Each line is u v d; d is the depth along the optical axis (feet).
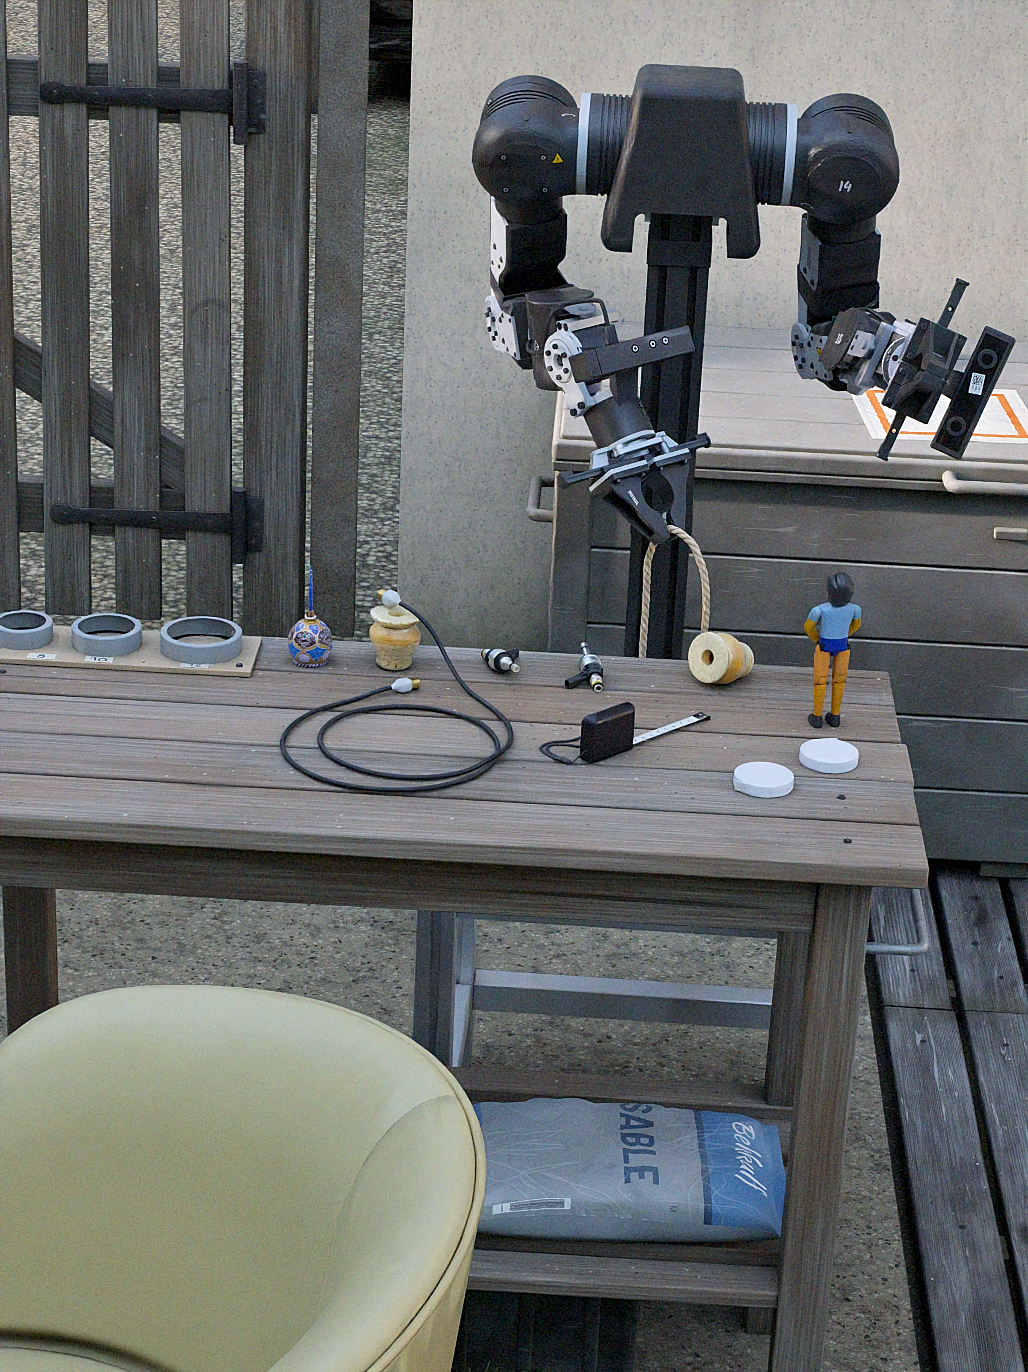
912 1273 10.044
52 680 8.390
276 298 13.759
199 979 11.558
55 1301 6.980
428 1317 5.319
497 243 9.141
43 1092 6.842
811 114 8.797
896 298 13.622
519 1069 11.004
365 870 7.676
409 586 14.346
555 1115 8.552
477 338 13.806
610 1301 8.877
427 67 13.289
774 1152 8.666
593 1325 8.911
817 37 13.142
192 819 7.565
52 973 9.112
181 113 13.421
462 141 13.422
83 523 14.283
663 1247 8.362
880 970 11.818
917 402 8.191
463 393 13.922
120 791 7.707
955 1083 10.996
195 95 13.370
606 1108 8.610
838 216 8.766
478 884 7.675
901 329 8.567
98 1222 6.884
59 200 13.620
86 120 13.461
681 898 7.662
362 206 13.618
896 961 11.896
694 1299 8.179
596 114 8.709
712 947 11.994
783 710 8.405
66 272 13.762
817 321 9.216
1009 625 12.107
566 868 7.532
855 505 11.925
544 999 10.709
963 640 12.145
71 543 14.330
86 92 13.389
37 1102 6.843
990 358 8.467
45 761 7.862
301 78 13.323
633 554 9.290
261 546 14.270
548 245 9.059
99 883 7.733
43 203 13.630
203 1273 6.762
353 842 7.529
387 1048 6.364
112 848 7.687
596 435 8.657
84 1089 6.818
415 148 13.446
